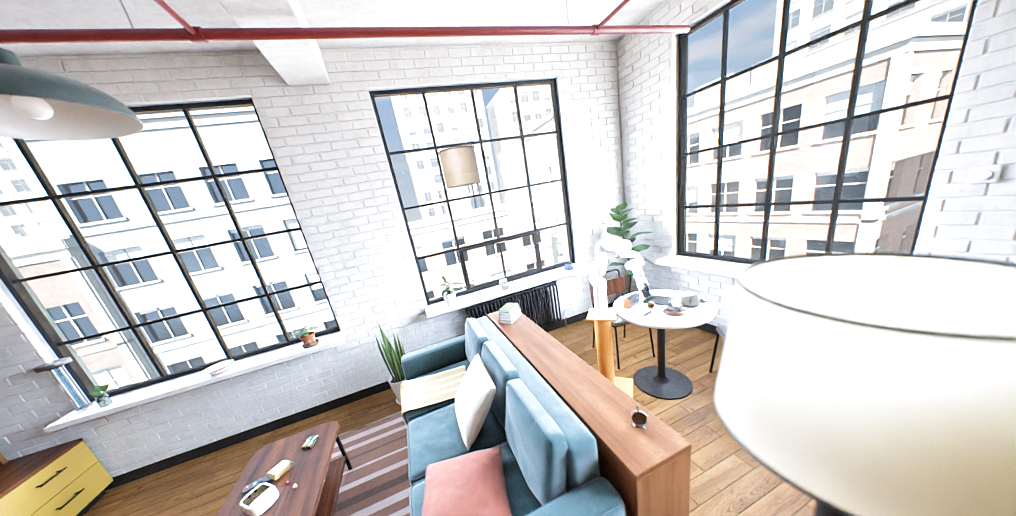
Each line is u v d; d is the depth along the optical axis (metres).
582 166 3.352
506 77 2.845
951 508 0.323
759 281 0.585
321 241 2.609
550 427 1.191
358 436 2.493
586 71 3.116
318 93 2.366
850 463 0.369
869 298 0.537
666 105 2.821
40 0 1.481
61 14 1.581
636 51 2.968
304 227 2.540
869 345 0.335
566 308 3.718
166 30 1.420
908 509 0.343
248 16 1.512
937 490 0.325
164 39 1.434
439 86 2.728
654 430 1.208
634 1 2.490
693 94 2.658
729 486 1.586
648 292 2.212
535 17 2.444
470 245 3.183
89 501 2.236
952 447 0.311
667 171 2.996
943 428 0.312
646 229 3.451
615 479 1.200
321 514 1.698
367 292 2.832
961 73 1.400
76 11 1.580
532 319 3.492
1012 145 1.332
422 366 2.496
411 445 1.753
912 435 0.327
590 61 3.109
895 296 0.511
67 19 1.618
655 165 3.108
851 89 1.782
